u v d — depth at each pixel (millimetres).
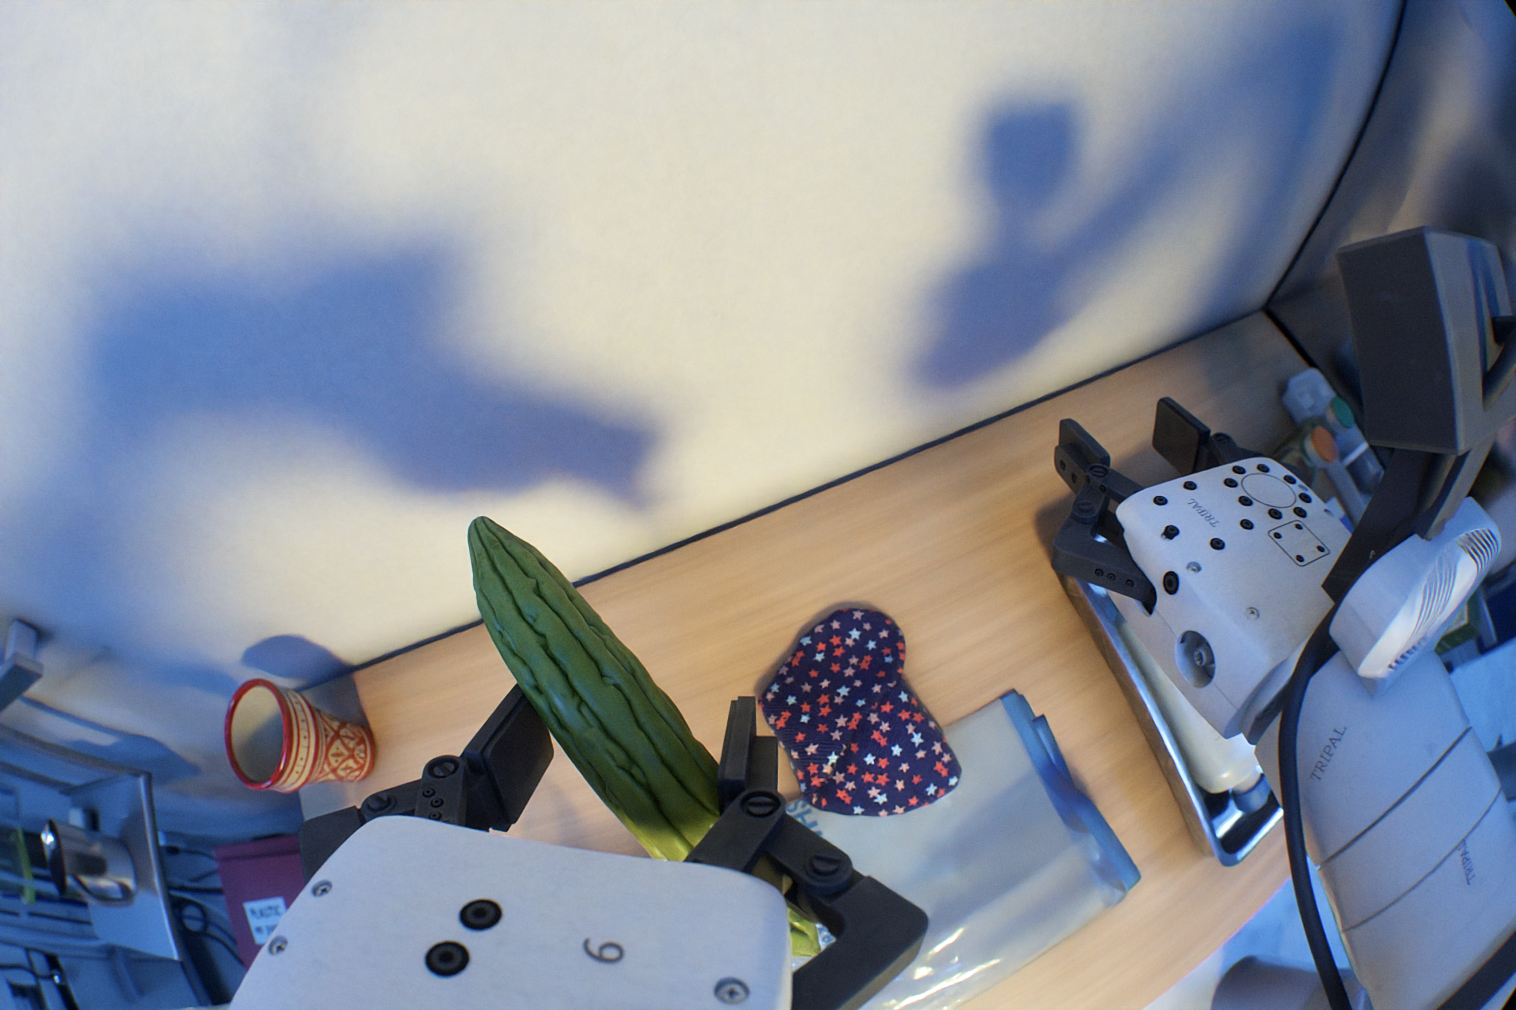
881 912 93
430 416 239
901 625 387
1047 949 263
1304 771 92
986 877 297
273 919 617
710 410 318
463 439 260
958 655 372
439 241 172
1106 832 296
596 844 335
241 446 195
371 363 200
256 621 303
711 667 387
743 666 385
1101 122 214
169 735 387
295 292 157
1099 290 352
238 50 78
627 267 217
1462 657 592
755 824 114
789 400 338
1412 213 216
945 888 298
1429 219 195
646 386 282
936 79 179
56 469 131
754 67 158
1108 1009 226
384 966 59
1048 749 331
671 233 210
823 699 348
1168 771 297
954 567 402
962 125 202
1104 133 221
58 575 168
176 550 217
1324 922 254
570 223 189
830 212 227
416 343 203
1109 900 271
